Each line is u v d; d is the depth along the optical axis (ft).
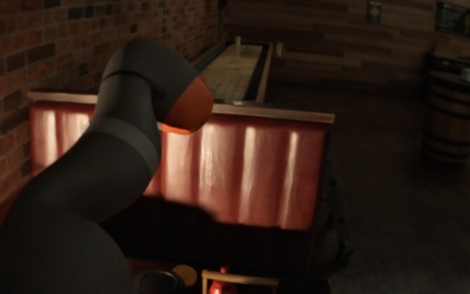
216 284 2.640
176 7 12.174
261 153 4.589
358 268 7.484
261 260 4.909
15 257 1.326
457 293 6.525
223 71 12.430
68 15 5.690
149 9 9.611
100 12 6.845
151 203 4.901
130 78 2.148
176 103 2.369
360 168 12.217
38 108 4.803
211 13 18.643
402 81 22.792
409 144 14.629
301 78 23.599
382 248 8.135
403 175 11.841
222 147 4.623
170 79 2.333
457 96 11.669
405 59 22.295
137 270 3.461
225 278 2.450
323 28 22.379
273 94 20.561
